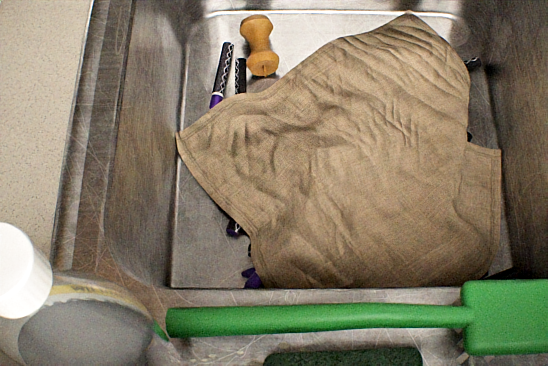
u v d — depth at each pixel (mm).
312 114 712
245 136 708
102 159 501
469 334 405
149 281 584
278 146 680
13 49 550
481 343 400
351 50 750
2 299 230
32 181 498
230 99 729
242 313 420
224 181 698
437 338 440
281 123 717
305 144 663
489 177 698
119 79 531
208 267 667
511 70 675
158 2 649
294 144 671
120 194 516
